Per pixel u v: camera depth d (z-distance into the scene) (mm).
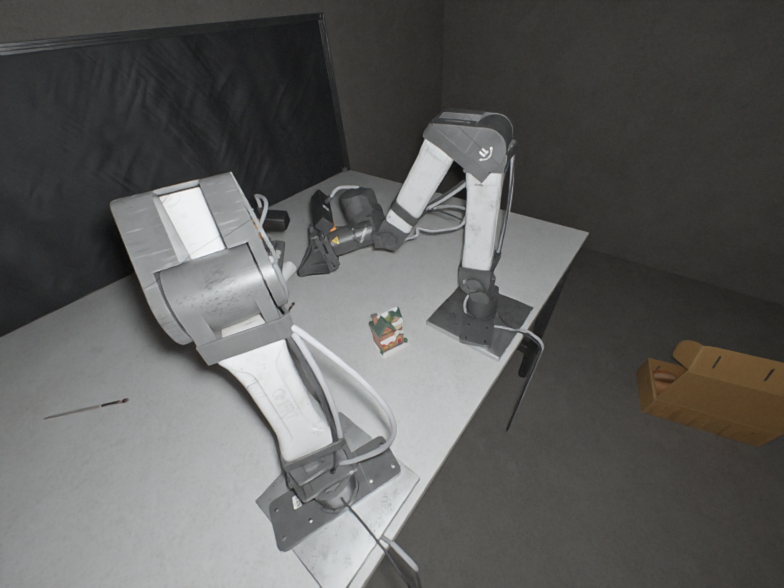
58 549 464
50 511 503
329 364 674
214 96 973
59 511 502
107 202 873
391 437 349
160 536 467
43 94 714
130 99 828
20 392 679
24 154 728
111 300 891
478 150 451
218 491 506
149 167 918
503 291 801
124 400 635
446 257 925
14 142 710
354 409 593
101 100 790
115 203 234
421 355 673
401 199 577
